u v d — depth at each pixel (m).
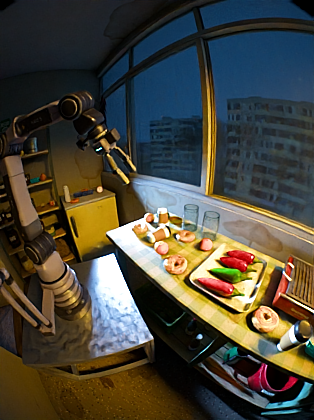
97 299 0.594
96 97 1.414
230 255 0.546
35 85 0.850
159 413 0.324
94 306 0.557
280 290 0.295
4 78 0.507
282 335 0.210
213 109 0.588
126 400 0.417
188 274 0.501
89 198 1.397
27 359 0.235
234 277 0.416
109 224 1.567
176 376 0.599
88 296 0.561
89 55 0.842
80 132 0.241
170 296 0.435
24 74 0.666
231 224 0.673
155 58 0.619
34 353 0.275
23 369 0.325
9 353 0.328
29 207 0.353
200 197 0.790
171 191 0.956
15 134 0.220
